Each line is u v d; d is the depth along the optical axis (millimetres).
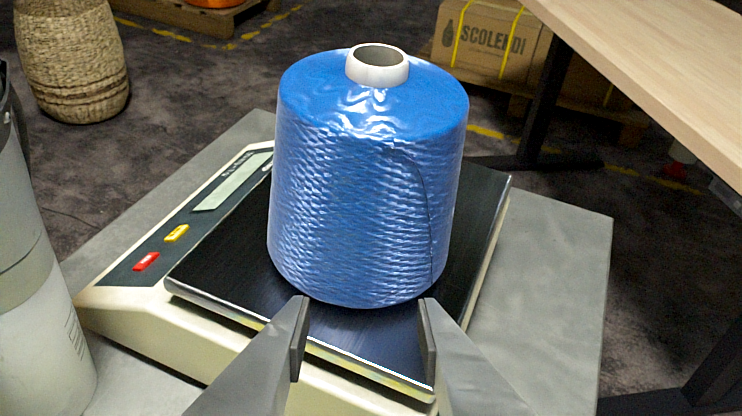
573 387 505
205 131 2248
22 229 335
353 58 344
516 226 679
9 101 318
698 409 1381
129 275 486
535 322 561
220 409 116
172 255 491
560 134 2479
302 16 3329
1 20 2912
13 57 2602
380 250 362
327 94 340
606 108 2433
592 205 2079
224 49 2872
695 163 2382
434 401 388
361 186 334
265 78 2657
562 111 2655
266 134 794
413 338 390
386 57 369
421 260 384
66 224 1756
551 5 1490
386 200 340
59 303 388
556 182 2178
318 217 356
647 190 2189
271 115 836
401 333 393
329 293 387
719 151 952
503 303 578
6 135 311
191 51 2819
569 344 543
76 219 1778
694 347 1583
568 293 597
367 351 378
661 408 1374
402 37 3207
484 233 486
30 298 357
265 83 2617
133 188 1925
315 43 3033
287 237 385
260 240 455
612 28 1389
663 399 1395
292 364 145
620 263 1837
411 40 3183
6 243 324
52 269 377
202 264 428
